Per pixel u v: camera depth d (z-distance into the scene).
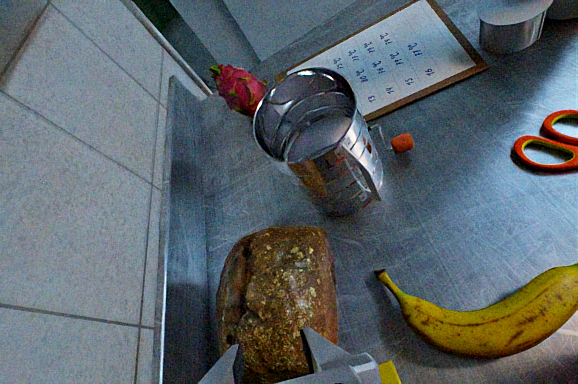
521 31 0.368
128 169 0.419
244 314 0.305
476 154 0.352
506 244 0.298
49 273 0.271
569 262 0.270
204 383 0.131
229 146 0.572
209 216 0.508
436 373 0.276
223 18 1.582
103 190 0.365
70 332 0.266
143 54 0.592
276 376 0.292
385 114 0.439
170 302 0.361
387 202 0.375
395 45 0.490
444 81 0.415
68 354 0.258
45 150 0.318
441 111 0.400
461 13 0.463
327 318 0.299
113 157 0.403
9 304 0.236
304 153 0.414
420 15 0.496
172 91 0.601
